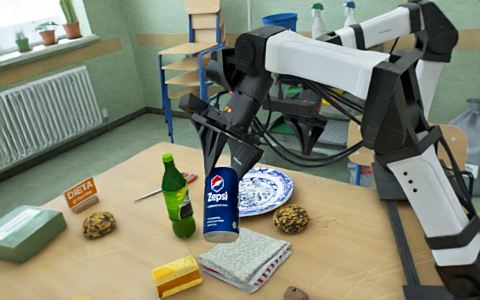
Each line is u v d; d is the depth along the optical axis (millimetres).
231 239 671
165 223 1122
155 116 4300
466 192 613
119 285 925
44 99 3486
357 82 588
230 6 3210
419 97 608
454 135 1228
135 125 4137
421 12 894
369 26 917
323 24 2559
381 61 563
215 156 681
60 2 3602
